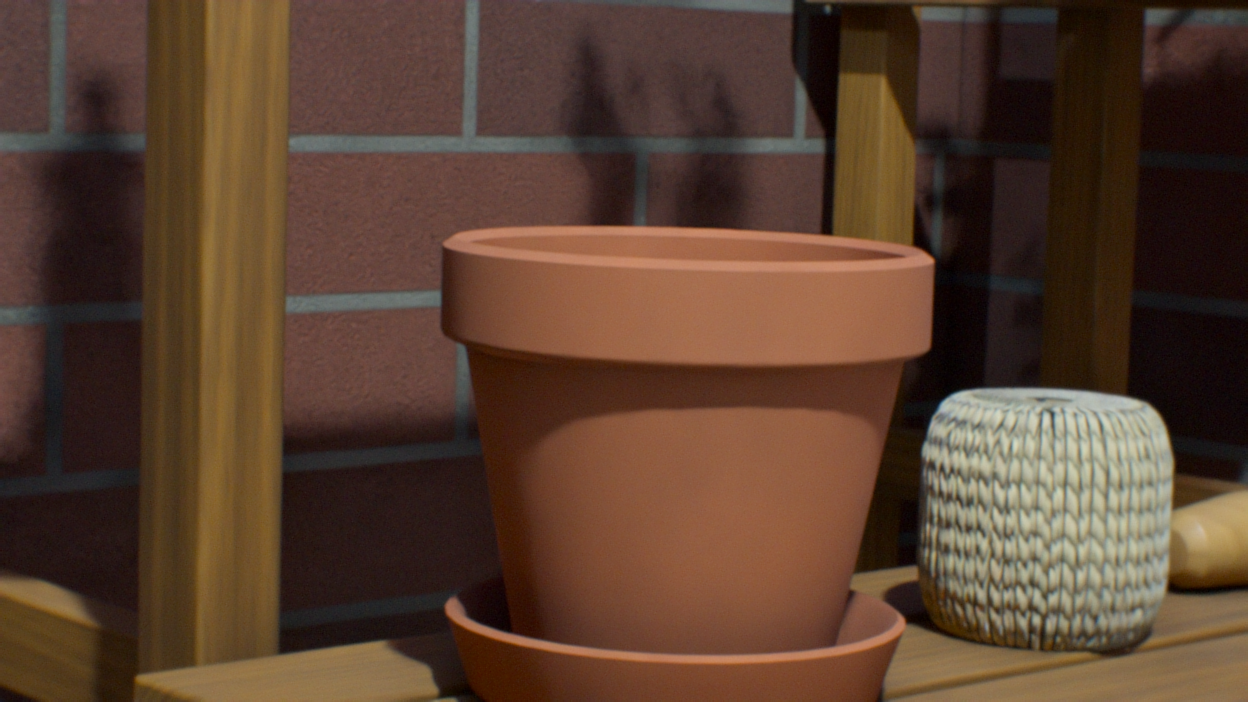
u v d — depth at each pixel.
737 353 0.664
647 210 1.415
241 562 0.778
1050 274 1.346
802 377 0.678
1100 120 1.318
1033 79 1.516
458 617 0.716
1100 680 0.770
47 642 0.903
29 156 1.180
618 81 1.393
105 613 0.895
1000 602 0.803
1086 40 1.323
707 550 0.685
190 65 0.760
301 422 1.287
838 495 0.699
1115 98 1.320
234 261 0.766
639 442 0.677
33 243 1.185
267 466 0.780
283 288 0.777
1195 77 1.433
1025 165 1.524
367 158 1.296
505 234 0.758
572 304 0.669
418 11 1.306
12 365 1.185
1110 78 1.316
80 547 1.216
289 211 1.270
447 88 1.322
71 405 1.206
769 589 0.693
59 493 1.206
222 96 0.758
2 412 1.184
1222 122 1.421
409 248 1.317
